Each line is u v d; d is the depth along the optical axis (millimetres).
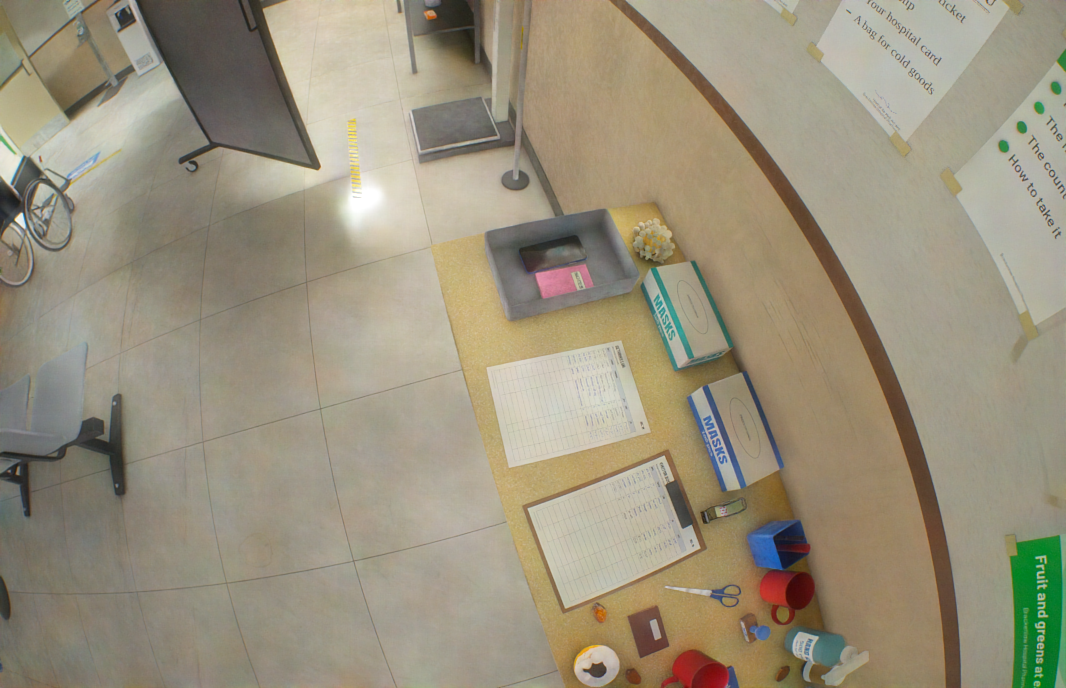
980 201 297
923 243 406
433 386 1613
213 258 1728
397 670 1225
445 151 1990
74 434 942
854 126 448
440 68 2338
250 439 1462
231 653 1139
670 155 942
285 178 1928
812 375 701
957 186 323
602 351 912
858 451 612
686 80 773
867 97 403
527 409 853
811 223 606
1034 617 219
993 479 338
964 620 357
